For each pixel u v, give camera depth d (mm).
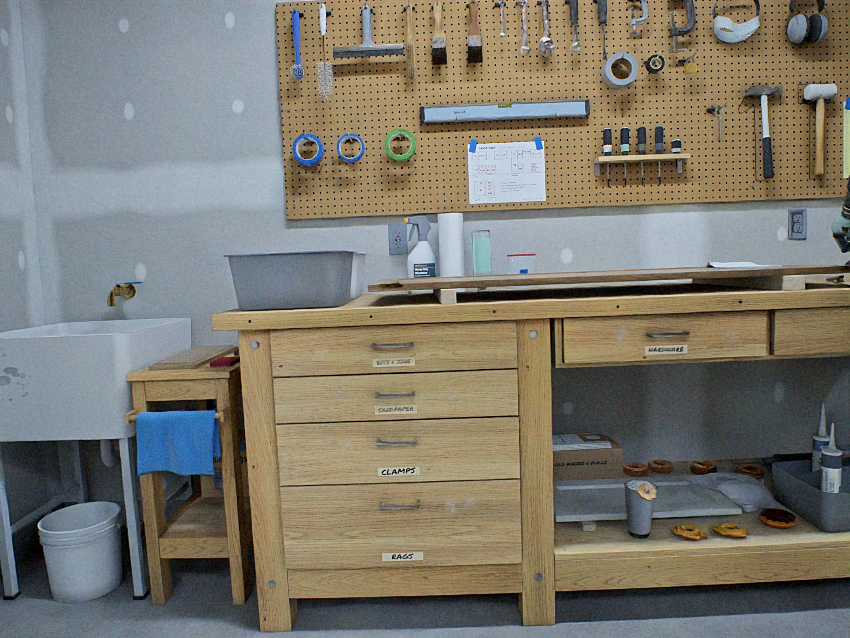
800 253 2191
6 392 1740
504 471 1553
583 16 2112
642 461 2272
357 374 1554
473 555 1575
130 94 2198
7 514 1823
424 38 2132
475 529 1569
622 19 2110
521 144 2155
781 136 2132
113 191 2230
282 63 2151
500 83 2140
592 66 2127
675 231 2194
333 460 1562
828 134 2127
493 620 1644
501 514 1564
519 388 1552
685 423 2255
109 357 1718
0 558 1815
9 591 1824
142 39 2179
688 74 2070
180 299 2260
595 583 1593
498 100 2145
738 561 1579
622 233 2200
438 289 1647
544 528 1583
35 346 1718
